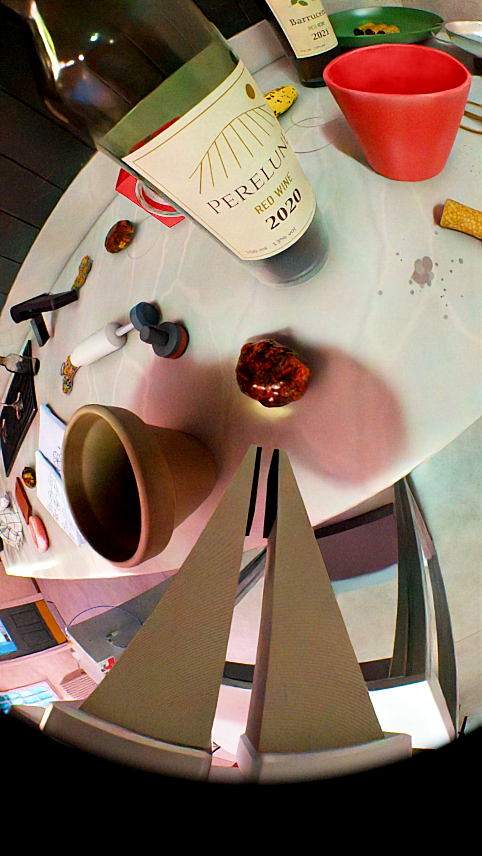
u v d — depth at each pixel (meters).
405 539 0.360
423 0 0.163
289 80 0.285
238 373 0.182
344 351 0.179
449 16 0.163
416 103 0.094
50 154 0.292
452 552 0.625
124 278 0.328
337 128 0.223
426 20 0.155
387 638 0.571
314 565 0.051
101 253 0.386
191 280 0.264
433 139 0.119
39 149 0.272
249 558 1.012
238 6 0.208
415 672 0.067
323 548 0.683
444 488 0.736
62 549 0.308
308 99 0.254
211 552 0.054
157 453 0.133
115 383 0.290
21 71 0.148
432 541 0.664
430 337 0.152
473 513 0.641
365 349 0.172
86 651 0.365
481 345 0.133
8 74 0.137
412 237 0.169
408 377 0.154
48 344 0.429
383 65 0.124
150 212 0.271
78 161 0.333
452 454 0.758
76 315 0.383
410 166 0.154
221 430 0.210
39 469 0.347
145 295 0.296
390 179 0.185
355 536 0.651
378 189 0.189
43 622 1.685
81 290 0.393
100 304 0.346
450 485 0.727
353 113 0.131
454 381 0.138
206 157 0.086
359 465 0.155
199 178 0.095
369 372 0.167
